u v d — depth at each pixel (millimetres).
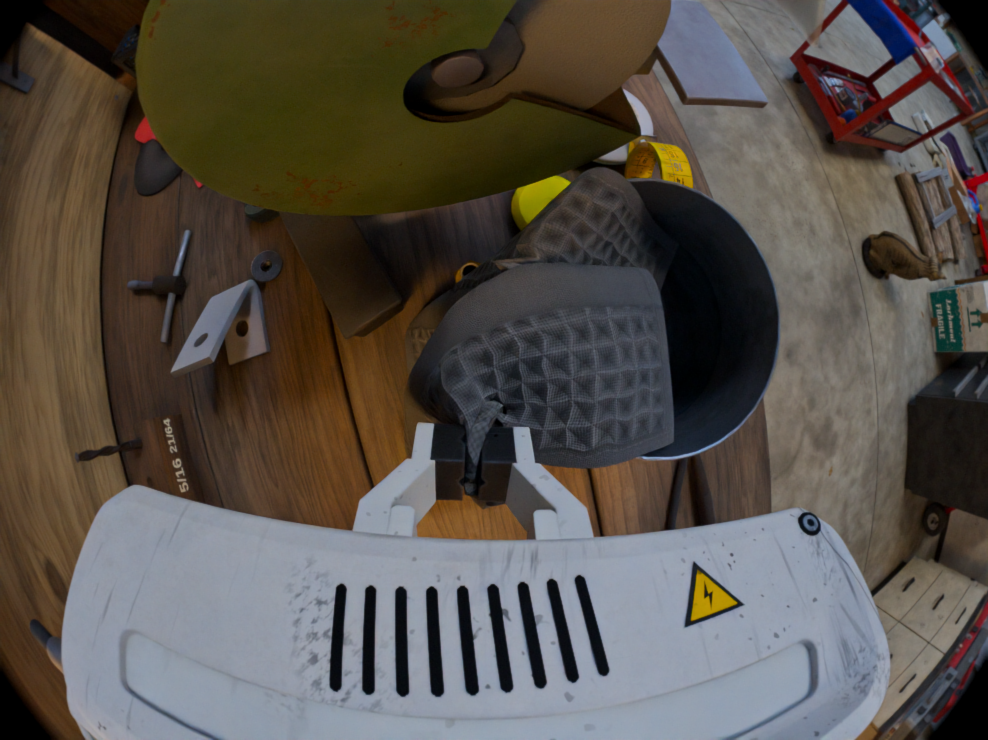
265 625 52
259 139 90
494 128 125
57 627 99
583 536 86
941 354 1068
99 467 239
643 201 143
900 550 1087
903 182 1008
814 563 65
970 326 748
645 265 161
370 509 88
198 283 272
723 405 144
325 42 64
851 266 1103
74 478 200
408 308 265
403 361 266
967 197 823
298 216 232
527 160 155
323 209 151
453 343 124
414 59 80
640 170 245
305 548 68
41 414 173
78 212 227
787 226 1117
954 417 739
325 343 268
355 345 267
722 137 1123
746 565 69
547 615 62
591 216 127
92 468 229
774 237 1121
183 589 52
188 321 273
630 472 261
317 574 64
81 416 229
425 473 103
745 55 1106
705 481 248
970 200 810
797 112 1101
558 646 57
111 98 235
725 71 106
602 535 265
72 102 162
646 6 80
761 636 53
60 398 203
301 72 71
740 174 1123
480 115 119
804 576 63
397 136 115
